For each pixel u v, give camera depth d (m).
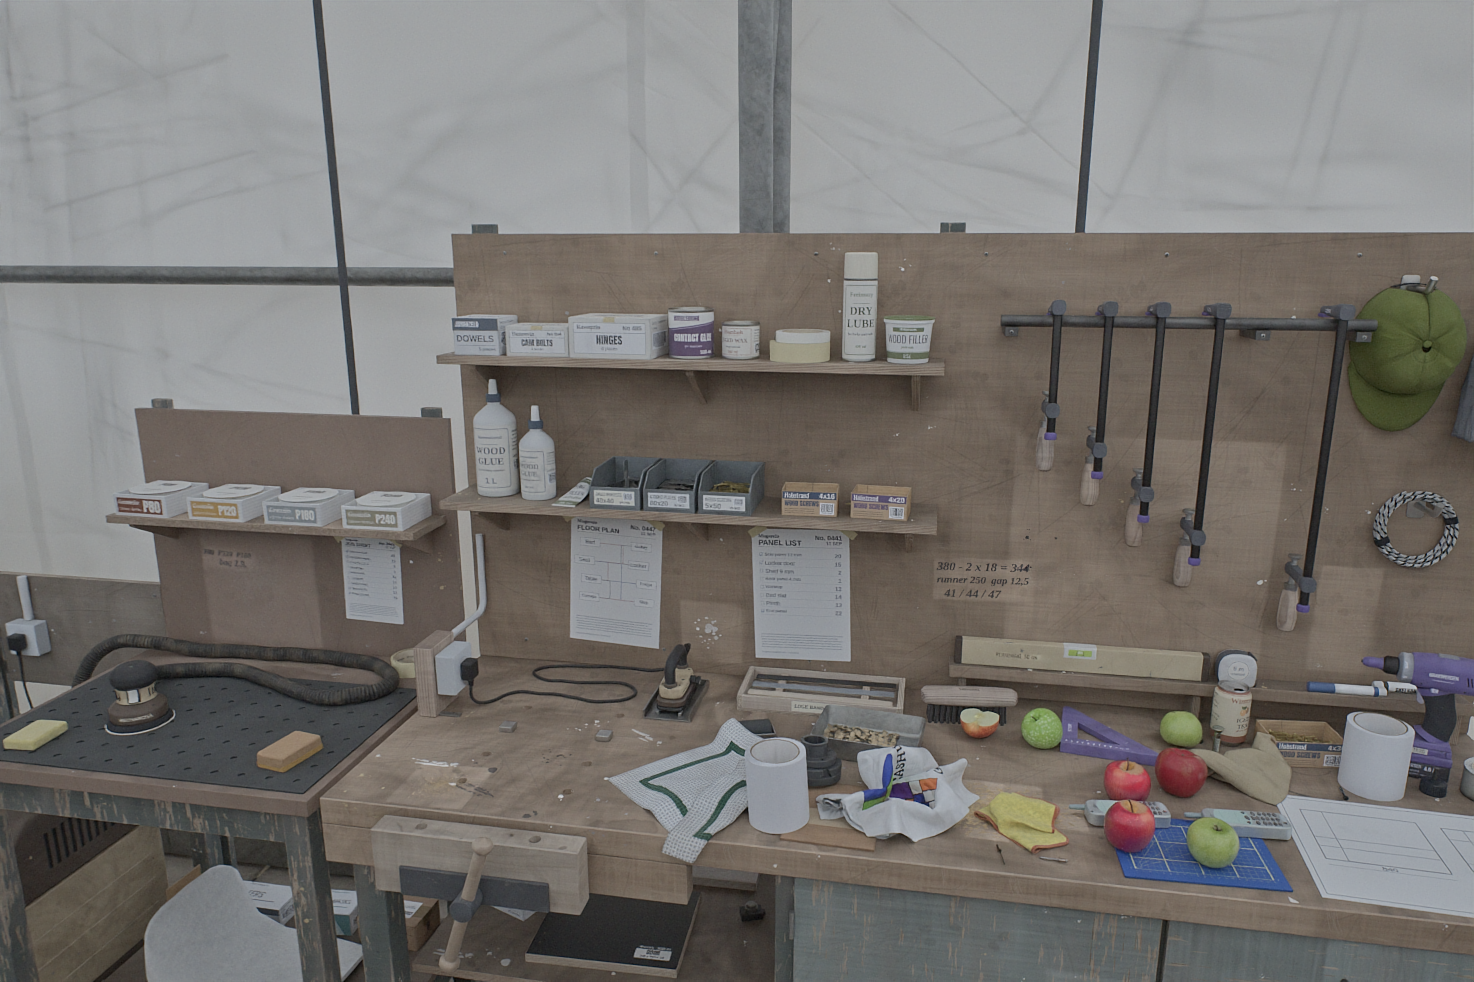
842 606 2.163
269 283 2.527
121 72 2.593
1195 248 1.867
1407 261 1.807
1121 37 2.150
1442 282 1.805
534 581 2.287
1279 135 2.139
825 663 2.202
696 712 2.072
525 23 2.375
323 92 2.178
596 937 1.987
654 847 1.648
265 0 2.479
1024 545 2.058
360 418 2.275
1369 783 1.744
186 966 2.235
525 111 2.425
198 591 2.469
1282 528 1.956
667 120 2.364
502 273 2.128
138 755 1.937
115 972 2.356
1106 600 2.054
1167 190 2.206
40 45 2.620
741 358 1.970
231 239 2.647
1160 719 2.042
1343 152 2.128
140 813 1.902
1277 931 1.482
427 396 2.649
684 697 2.064
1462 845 1.612
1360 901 1.475
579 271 2.096
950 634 2.133
